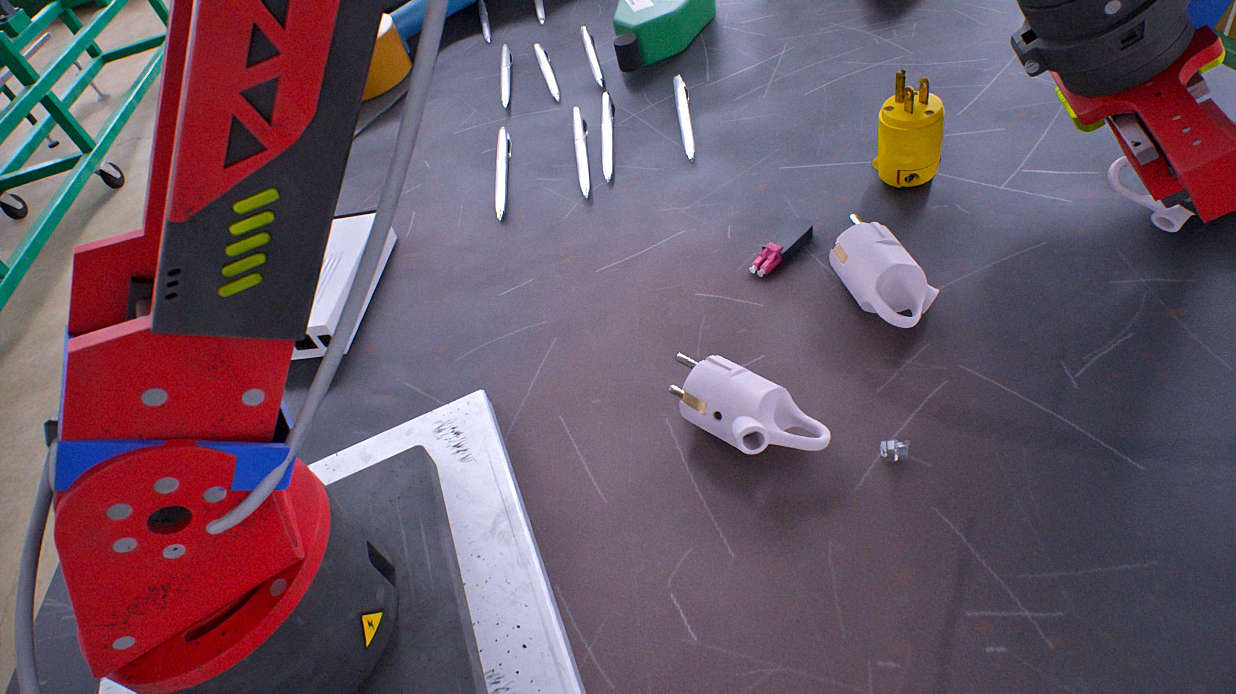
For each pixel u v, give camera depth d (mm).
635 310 455
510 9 863
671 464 371
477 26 849
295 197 186
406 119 179
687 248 485
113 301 231
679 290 459
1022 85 526
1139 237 403
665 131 594
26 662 231
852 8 668
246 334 199
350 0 167
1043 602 286
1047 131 484
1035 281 399
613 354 434
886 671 282
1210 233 394
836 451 354
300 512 274
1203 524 292
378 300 524
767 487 349
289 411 464
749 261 463
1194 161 294
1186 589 278
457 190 604
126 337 187
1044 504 313
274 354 211
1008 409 348
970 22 603
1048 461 326
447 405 412
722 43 678
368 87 752
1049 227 424
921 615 294
